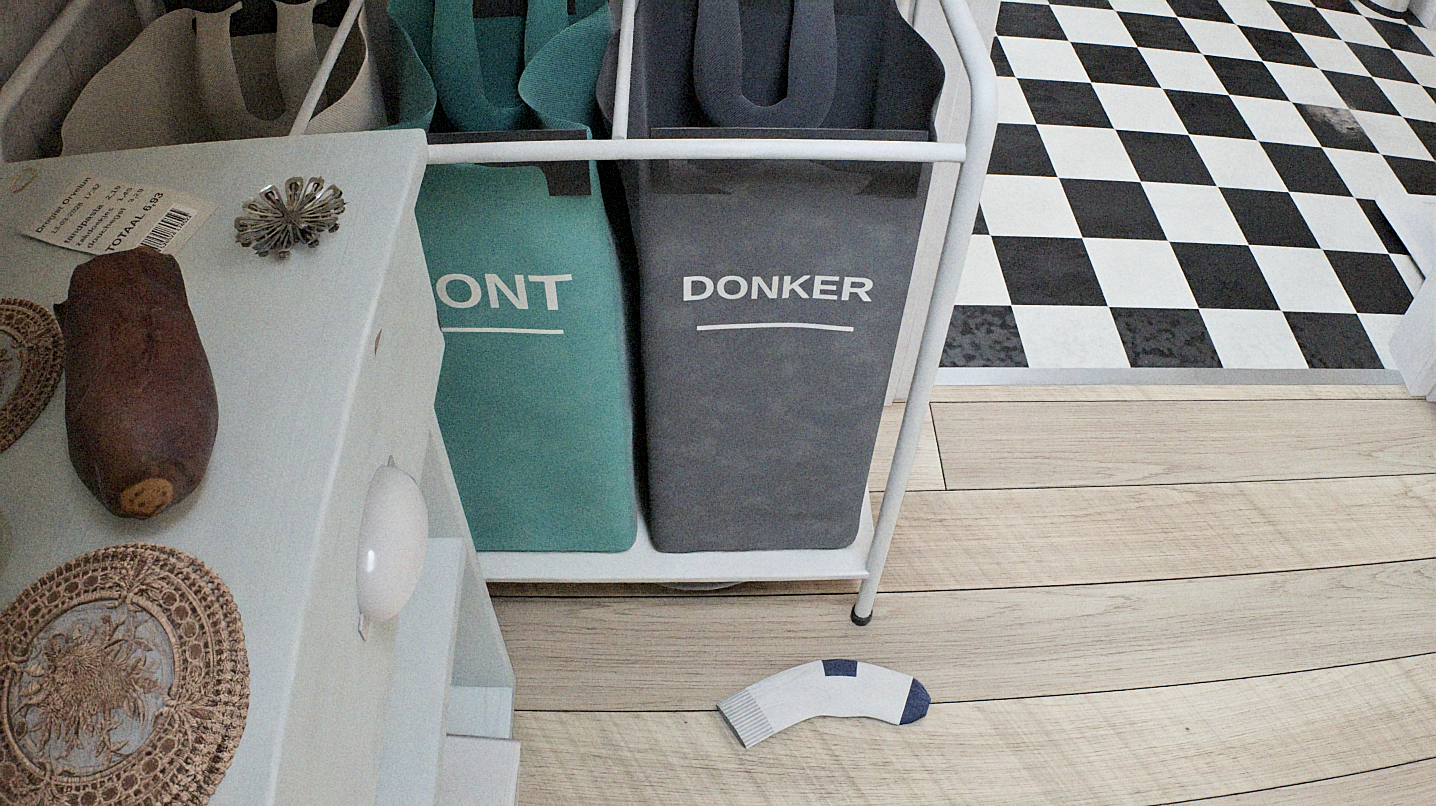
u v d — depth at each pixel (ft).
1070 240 5.375
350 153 1.818
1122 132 6.042
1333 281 5.264
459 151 2.271
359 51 3.075
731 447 3.245
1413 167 6.054
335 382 1.473
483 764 3.174
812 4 2.952
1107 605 3.998
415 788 2.294
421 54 3.091
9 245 1.674
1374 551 4.140
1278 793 3.457
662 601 4.000
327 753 1.395
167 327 1.328
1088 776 3.541
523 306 2.747
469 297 2.727
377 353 1.722
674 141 2.288
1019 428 4.562
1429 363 4.571
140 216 1.696
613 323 2.846
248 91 3.158
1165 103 6.286
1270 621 3.936
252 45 3.023
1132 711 3.701
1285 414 4.641
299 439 1.406
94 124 2.711
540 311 2.758
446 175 2.404
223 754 1.098
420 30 3.022
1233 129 6.150
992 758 3.596
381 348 1.747
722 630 3.926
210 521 1.315
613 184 3.245
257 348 1.513
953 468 4.419
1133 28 6.900
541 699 3.728
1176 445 4.513
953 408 4.628
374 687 1.649
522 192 2.447
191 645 1.151
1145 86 6.402
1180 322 5.011
